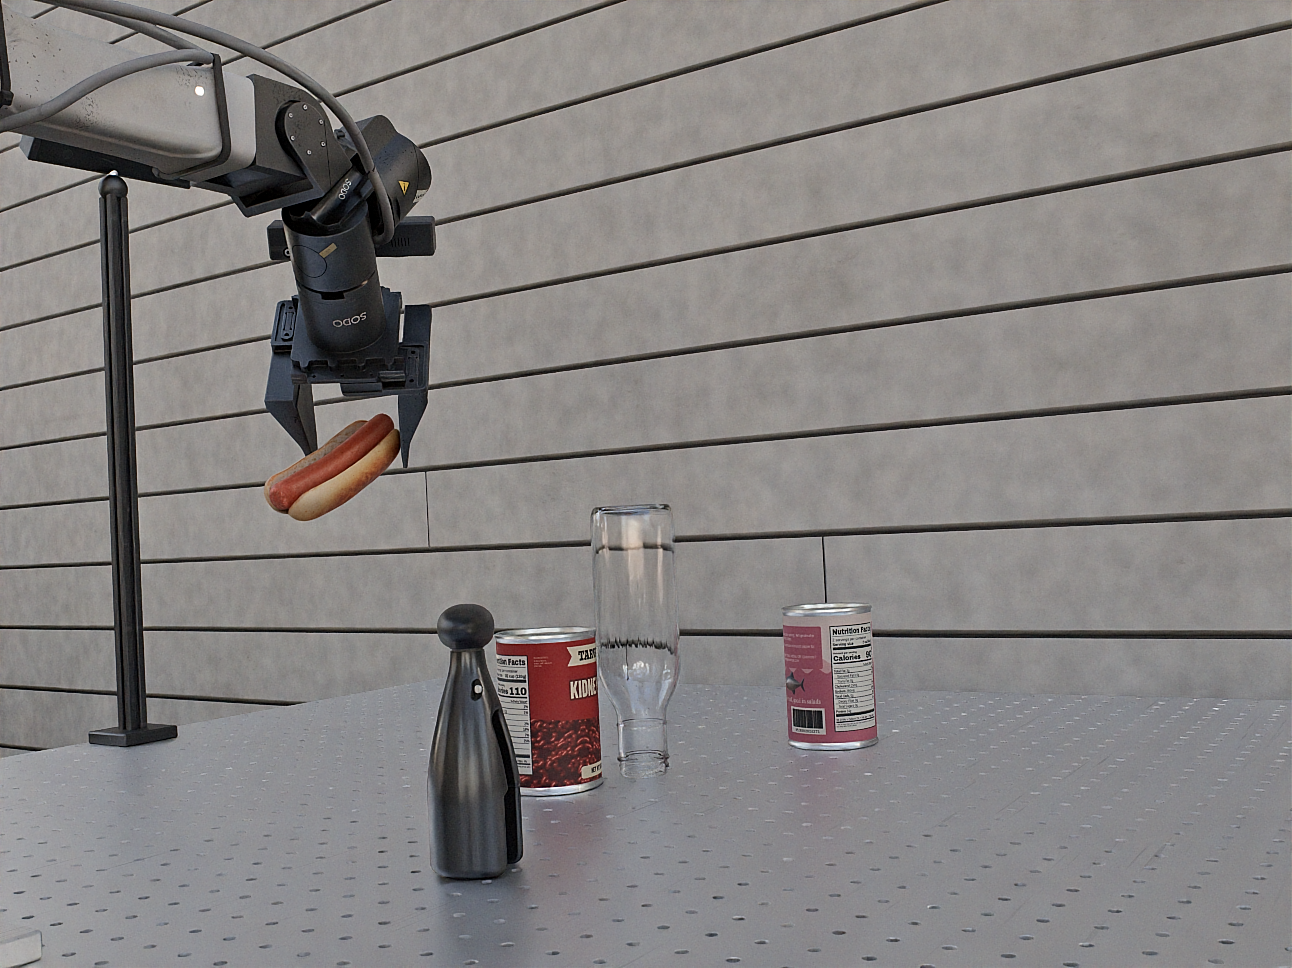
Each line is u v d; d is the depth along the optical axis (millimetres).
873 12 1420
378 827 811
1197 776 837
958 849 690
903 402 1403
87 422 2273
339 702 1458
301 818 848
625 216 1611
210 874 711
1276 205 1191
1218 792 788
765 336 1500
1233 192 1212
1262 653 1201
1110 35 1275
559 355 1671
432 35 1796
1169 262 1246
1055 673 1311
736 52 1519
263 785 972
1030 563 1325
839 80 1444
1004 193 1338
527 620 1704
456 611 675
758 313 1505
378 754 1090
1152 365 1256
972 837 712
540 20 1686
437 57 1790
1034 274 1321
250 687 2024
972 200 1358
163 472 2148
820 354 1460
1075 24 1295
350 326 888
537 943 566
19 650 2404
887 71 1411
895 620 1410
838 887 629
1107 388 1280
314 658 1939
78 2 645
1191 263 1234
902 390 1404
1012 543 1336
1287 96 1185
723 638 1534
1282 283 1189
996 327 1344
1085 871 633
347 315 880
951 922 565
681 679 1568
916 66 1392
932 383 1384
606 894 637
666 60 1575
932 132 1382
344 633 1902
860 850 697
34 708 2377
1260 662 1202
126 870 728
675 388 1570
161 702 2156
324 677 1927
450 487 1780
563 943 564
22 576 2397
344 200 846
